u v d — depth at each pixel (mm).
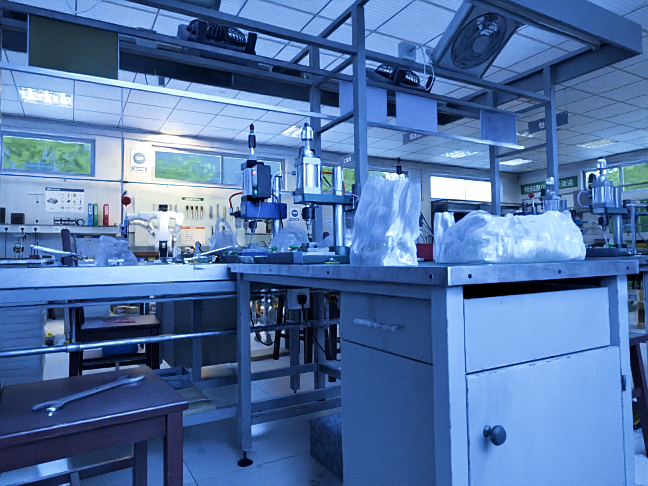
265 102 5996
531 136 8023
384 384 984
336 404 1882
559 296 950
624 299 1037
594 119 7030
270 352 3534
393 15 3890
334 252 1480
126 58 2513
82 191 6738
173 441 1015
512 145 2963
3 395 1088
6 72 4911
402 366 931
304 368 2381
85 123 6768
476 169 10947
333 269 1065
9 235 6275
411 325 907
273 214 2444
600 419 970
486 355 835
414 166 9912
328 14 3854
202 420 1677
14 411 969
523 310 892
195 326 2176
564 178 10578
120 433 961
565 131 7691
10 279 1438
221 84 2756
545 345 920
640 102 6267
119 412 953
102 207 6866
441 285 776
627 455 1015
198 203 7554
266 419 1727
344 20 2242
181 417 1027
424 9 3801
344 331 1128
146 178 7199
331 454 1605
